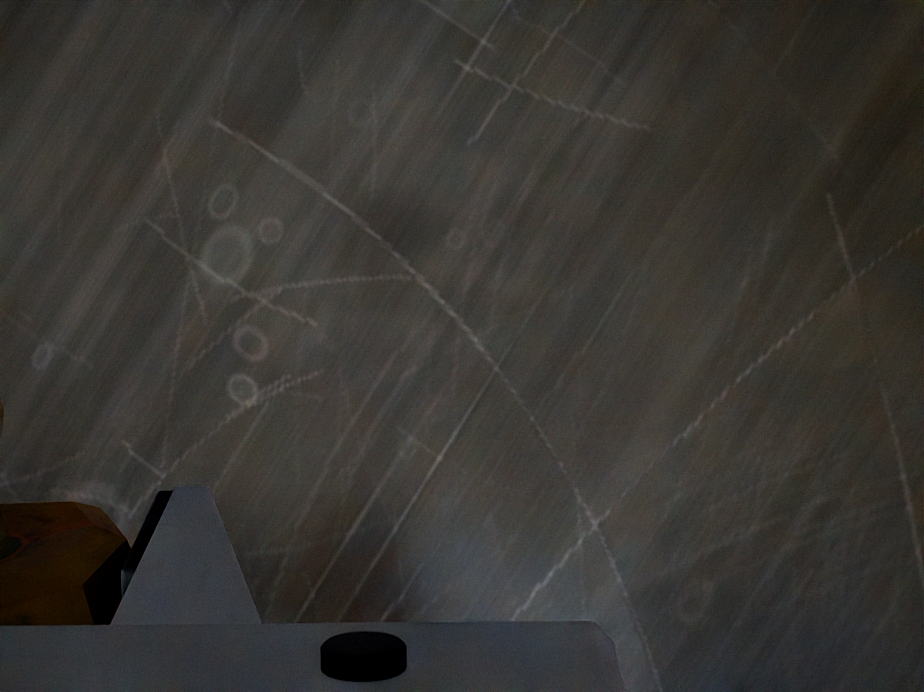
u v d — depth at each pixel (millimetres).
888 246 308
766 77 314
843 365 308
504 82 323
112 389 332
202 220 331
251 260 329
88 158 336
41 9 340
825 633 306
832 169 311
